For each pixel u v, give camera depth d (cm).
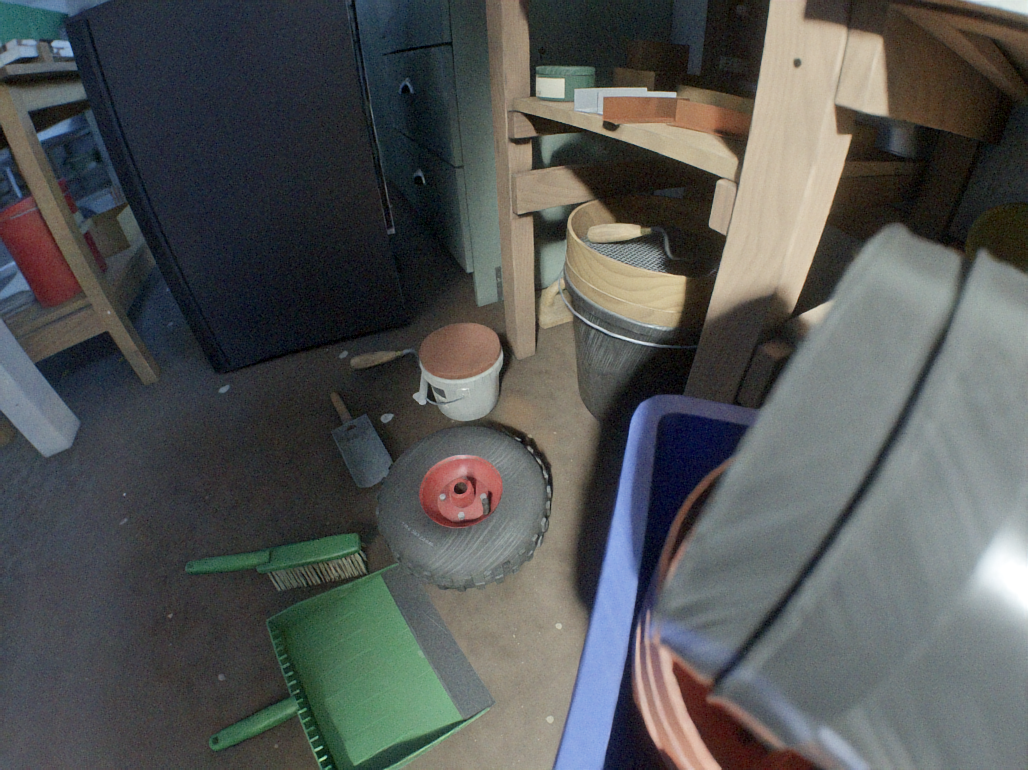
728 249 31.8
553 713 43.4
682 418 29.5
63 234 60.1
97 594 49.2
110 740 33.7
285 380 89.2
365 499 66.7
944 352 7.6
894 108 19.3
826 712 7.9
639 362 62.1
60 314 70.6
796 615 8.5
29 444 72.8
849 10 15.9
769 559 9.6
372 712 42.7
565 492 67.4
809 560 8.8
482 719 42.9
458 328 79.4
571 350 94.3
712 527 10.8
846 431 8.8
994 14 9.4
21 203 56.3
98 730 34.1
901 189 43.1
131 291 86.4
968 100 23.7
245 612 51.2
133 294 87.3
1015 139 34.1
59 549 53.8
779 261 27.7
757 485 10.0
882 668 6.9
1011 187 37.2
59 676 37.8
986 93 24.9
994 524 5.8
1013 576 5.5
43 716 32.7
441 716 42.8
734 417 28.7
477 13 65.3
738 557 10.2
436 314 106.4
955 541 6.3
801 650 8.5
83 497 63.1
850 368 9.2
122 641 44.5
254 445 75.1
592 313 59.9
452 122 77.2
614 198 71.9
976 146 35.8
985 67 19.2
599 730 15.3
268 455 73.3
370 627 50.9
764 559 9.7
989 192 40.5
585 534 61.7
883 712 7.1
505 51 52.4
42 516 58.4
